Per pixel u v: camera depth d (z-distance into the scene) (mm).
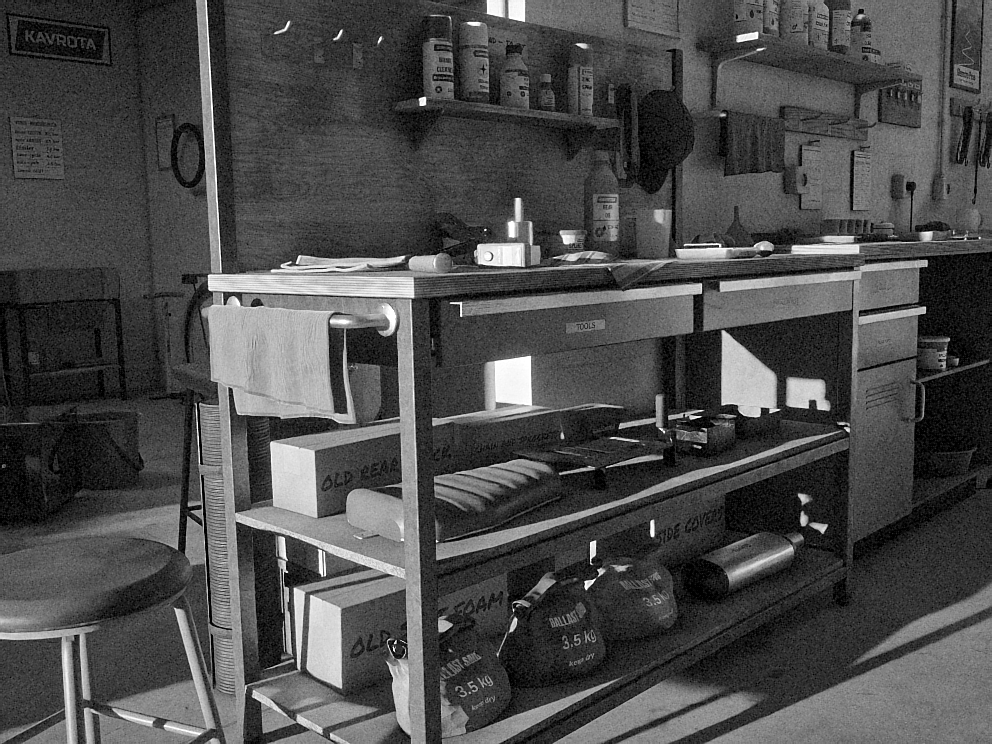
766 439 2265
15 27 5766
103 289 5850
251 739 1796
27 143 5855
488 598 1945
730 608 2092
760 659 2117
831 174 3346
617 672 1794
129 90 6285
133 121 6318
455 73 2048
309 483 1687
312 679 1793
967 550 2813
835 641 2203
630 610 1939
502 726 1603
